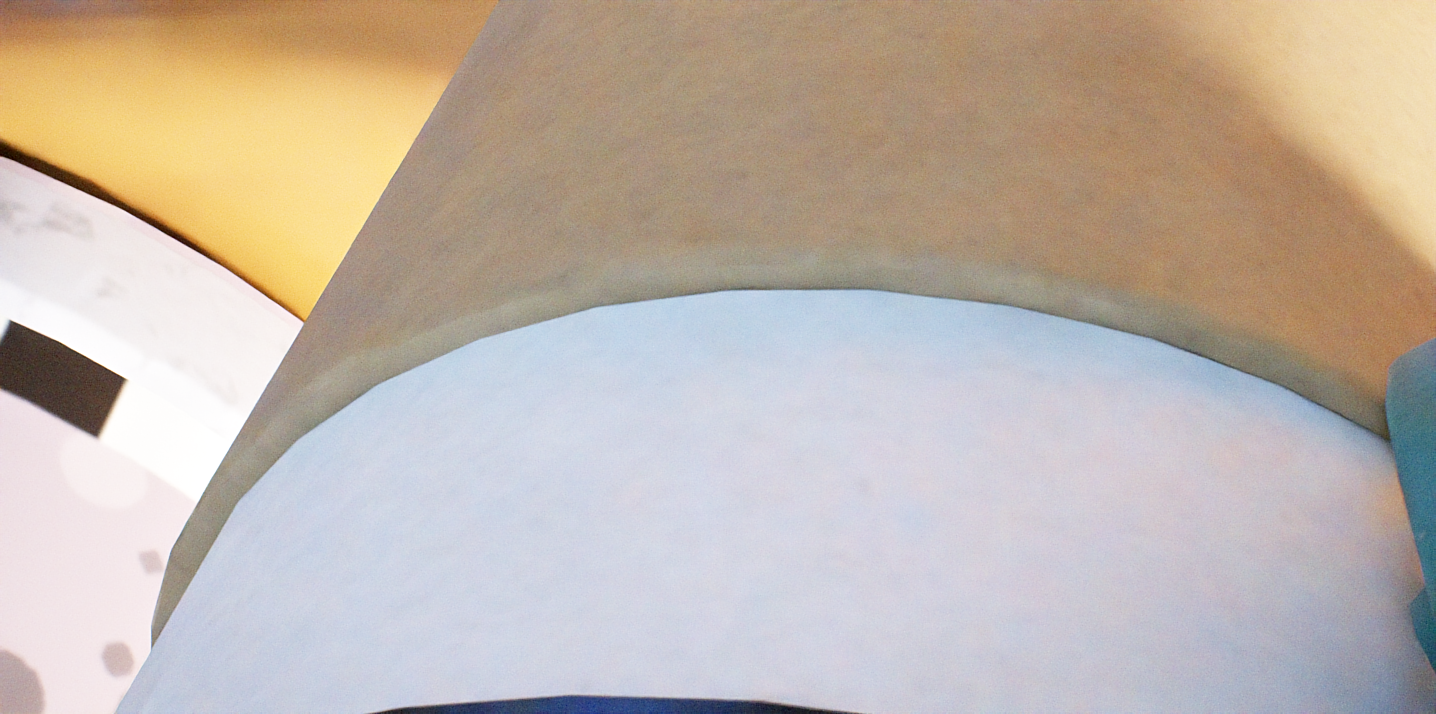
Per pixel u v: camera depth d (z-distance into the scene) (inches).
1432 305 3.80
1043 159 3.73
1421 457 2.88
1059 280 3.52
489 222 3.93
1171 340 3.53
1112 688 3.03
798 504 3.24
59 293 7.34
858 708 2.97
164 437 7.30
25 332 7.25
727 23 4.12
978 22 4.00
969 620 3.08
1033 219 3.61
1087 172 3.72
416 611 3.27
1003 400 3.40
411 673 3.16
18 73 7.49
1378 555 3.39
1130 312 3.51
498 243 3.85
